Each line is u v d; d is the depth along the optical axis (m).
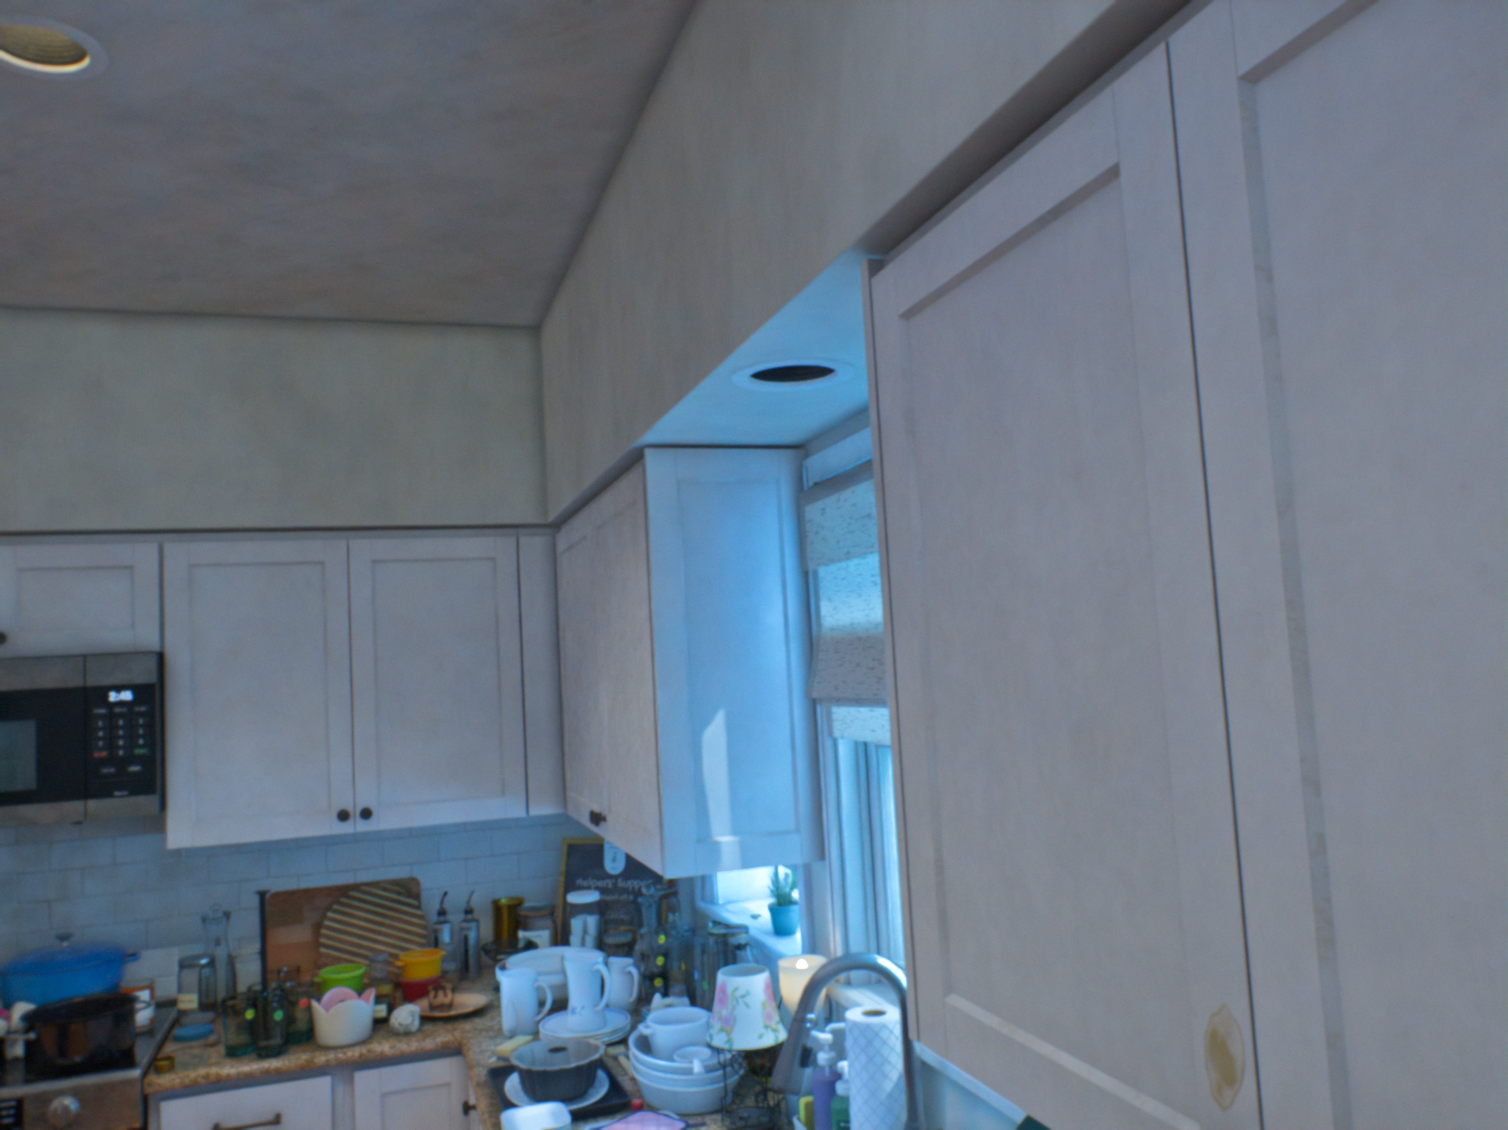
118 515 2.934
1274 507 0.681
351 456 3.122
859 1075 1.804
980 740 1.030
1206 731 0.741
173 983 3.170
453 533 3.225
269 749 3.016
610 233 2.350
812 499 2.132
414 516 3.158
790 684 2.243
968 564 1.042
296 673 3.053
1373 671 0.624
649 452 2.197
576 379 2.766
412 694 3.138
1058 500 0.904
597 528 2.691
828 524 2.062
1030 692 0.950
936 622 1.104
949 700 1.083
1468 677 0.571
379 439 3.149
